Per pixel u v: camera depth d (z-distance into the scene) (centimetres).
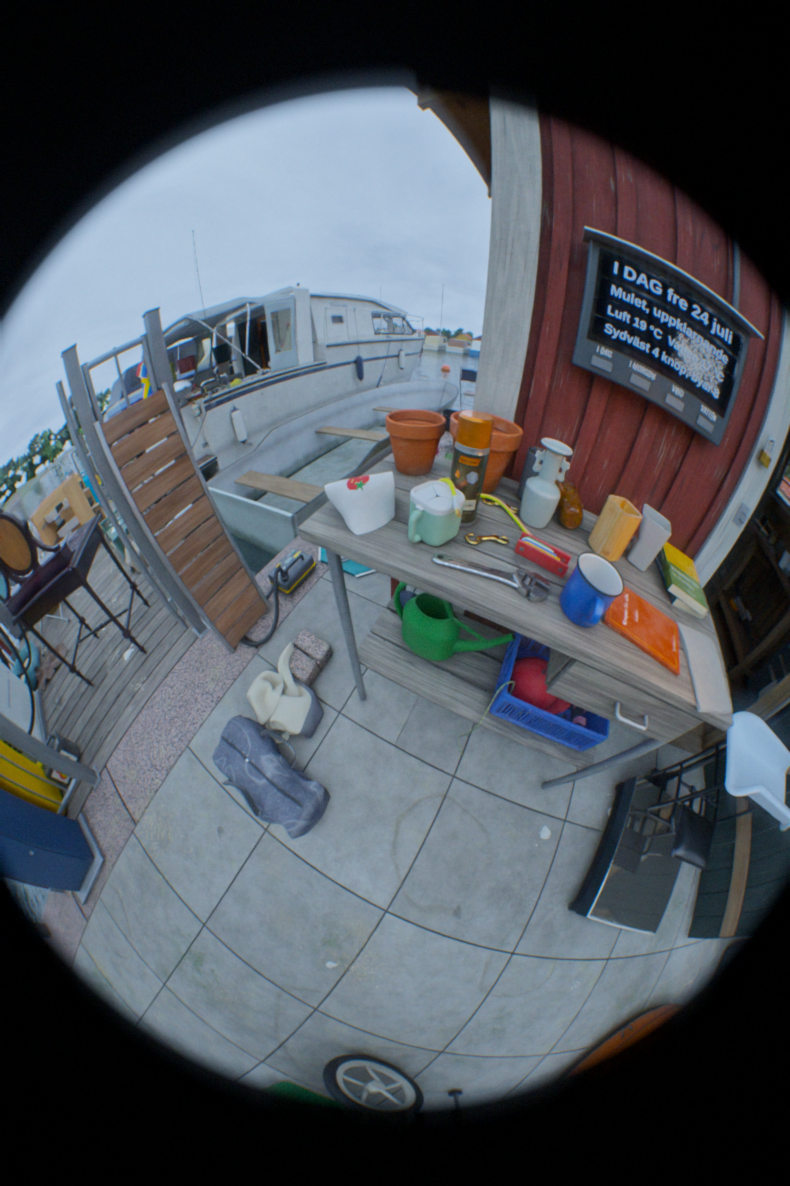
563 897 60.4
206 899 55.5
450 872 73.8
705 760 54.1
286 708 100.7
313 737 106.4
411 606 88.8
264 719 100.7
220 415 284.0
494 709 78.9
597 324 30.8
